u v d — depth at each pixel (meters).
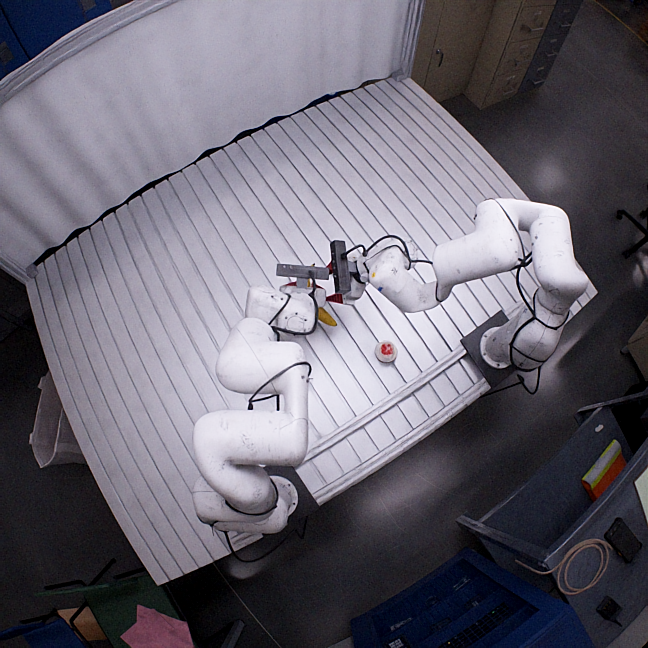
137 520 1.070
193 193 1.417
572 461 1.598
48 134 0.947
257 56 1.183
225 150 1.461
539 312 0.801
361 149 1.458
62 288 1.298
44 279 1.310
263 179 1.431
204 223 1.365
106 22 0.713
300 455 0.593
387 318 1.264
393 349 1.191
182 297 1.285
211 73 1.128
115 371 1.212
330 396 1.194
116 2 2.871
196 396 1.192
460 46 2.017
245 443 0.584
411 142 1.472
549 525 1.509
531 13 1.681
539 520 1.520
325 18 1.168
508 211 0.697
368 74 1.550
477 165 1.445
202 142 1.413
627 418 1.620
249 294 0.887
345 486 1.087
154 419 1.169
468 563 1.613
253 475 0.632
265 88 1.347
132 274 1.311
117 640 1.165
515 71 2.227
